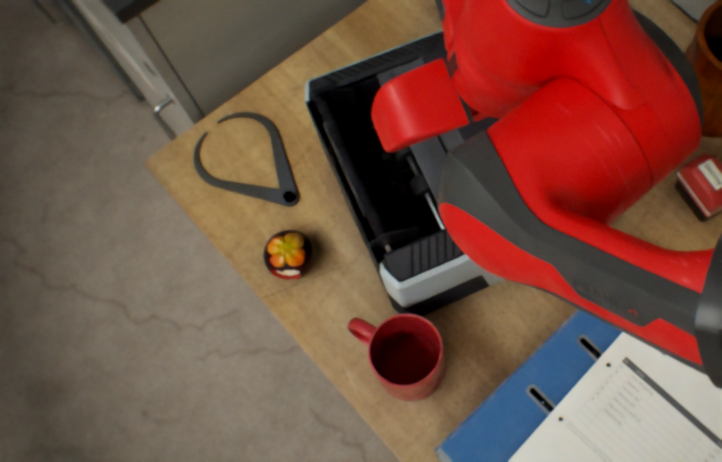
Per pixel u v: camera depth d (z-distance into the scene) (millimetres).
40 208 1837
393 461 1660
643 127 490
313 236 1036
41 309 1751
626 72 480
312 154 1079
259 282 1011
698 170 1004
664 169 512
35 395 1683
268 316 1763
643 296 395
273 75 1122
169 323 1750
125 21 973
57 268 1787
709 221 1063
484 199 468
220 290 1781
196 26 1071
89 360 1714
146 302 1765
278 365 1724
